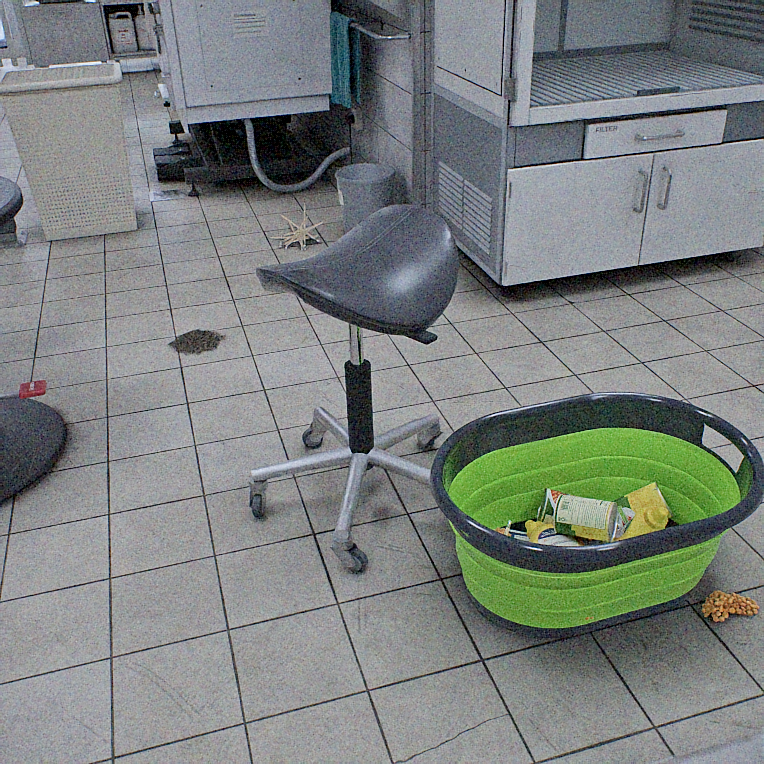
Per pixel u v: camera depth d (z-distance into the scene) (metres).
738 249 2.740
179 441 1.998
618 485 1.678
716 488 1.530
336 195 3.632
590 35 2.897
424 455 1.916
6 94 2.921
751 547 1.615
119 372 2.306
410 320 1.434
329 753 1.253
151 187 3.823
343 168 3.155
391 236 1.540
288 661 1.408
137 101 5.540
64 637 1.470
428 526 1.699
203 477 1.869
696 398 2.093
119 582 1.586
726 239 2.704
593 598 1.362
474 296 2.669
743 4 2.614
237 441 1.990
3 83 2.944
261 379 2.246
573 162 2.408
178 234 3.263
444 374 2.239
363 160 3.668
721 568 1.568
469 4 2.412
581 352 2.321
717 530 1.287
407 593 1.537
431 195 3.034
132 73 6.489
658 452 1.626
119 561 1.637
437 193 2.976
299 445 1.967
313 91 3.578
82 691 1.367
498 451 1.585
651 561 1.336
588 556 1.236
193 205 3.573
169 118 5.062
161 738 1.285
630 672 1.366
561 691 1.338
